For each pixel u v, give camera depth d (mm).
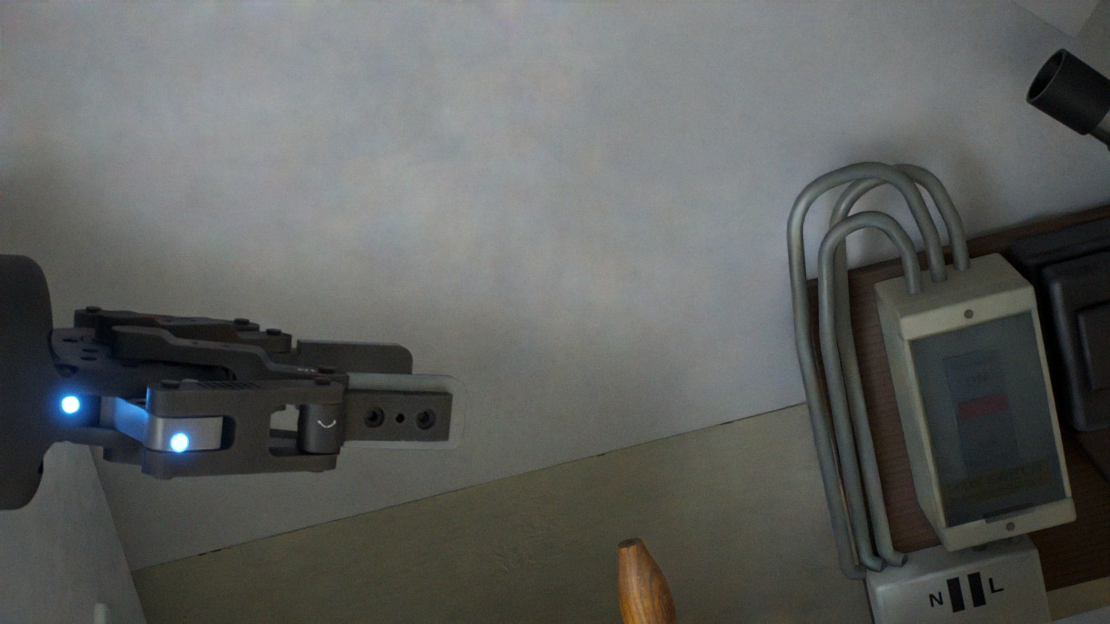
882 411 1446
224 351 638
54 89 1383
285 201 1412
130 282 1422
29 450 615
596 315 1447
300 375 640
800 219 1373
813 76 1409
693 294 1447
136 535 1473
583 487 1478
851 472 1429
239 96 1391
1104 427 1406
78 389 615
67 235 1410
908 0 1399
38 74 1379
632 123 1411
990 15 1404
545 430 1468
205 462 604
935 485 1376
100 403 620
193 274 1423
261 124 1397
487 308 1441
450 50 1390
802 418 1473
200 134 1397
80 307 1425
